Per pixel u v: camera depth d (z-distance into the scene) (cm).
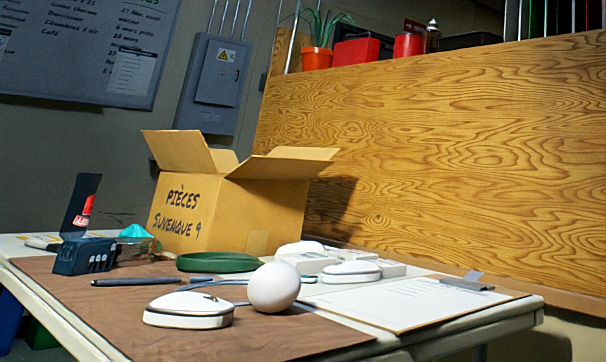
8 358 235.0
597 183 96.5
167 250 109.8
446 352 70.0
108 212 297.7
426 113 131.6
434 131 127.9
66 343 64.3
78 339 62.3
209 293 77.6
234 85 353.9
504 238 106.0
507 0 125.1
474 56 126.5
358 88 153.3
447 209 118.0
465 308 76.7
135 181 310.4
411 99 136.8
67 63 293.3
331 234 141.8
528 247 101.9
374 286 87.4
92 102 294.2
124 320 62.9
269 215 112.9
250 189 110.3
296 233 117.4
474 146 118.2
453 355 110.3
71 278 81.7
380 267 96.8
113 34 312.9
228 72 352.2
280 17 401.9
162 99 328.9
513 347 102.0
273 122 179.4
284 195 116.4
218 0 366.8
